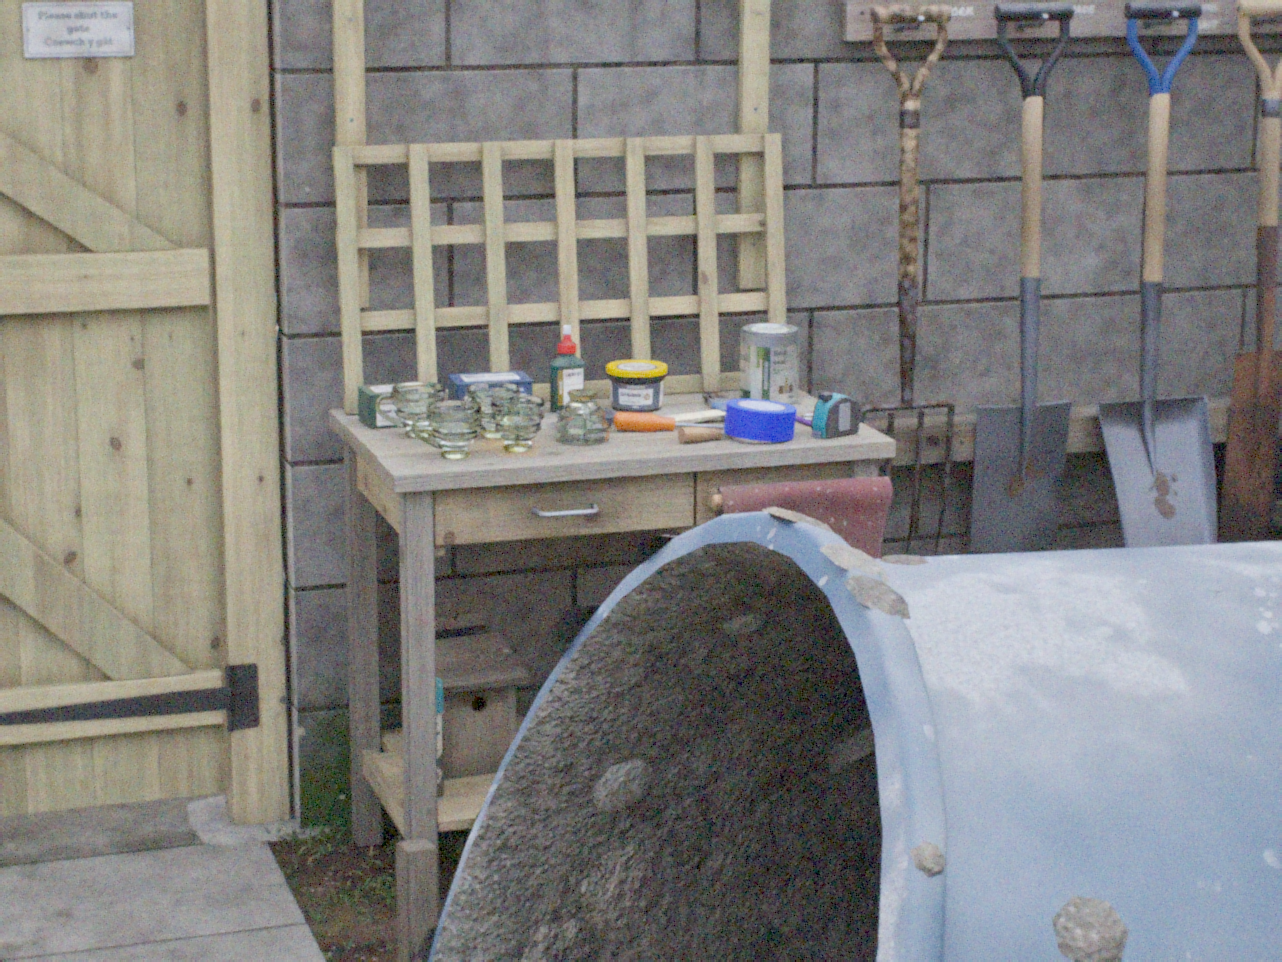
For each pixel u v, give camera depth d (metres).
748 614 1.056
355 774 4.537
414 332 4.496
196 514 4.521
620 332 4.610
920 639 0.884
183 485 4.501
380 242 4.376
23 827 4.653
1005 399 4.882
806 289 4.703
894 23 4.549
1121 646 0.898
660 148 4.512
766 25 4.536
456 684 4.262
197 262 4.392
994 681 0.867
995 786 0.831
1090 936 0.802
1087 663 0.885
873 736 1.109
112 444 4.446
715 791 1.161
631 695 1.090
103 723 4.526
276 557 4.555
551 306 4.481
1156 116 4.737
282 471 4.556
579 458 4.088
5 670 4.479
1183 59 4.735
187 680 4.556
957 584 0.933
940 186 4.739
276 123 4.375
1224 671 0.892
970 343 4.832
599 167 4.528
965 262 4.790
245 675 4.584
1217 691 0.881
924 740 0.816
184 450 4.488
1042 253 4.835
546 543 4.659
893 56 4.653
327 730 4.610
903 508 4.869
